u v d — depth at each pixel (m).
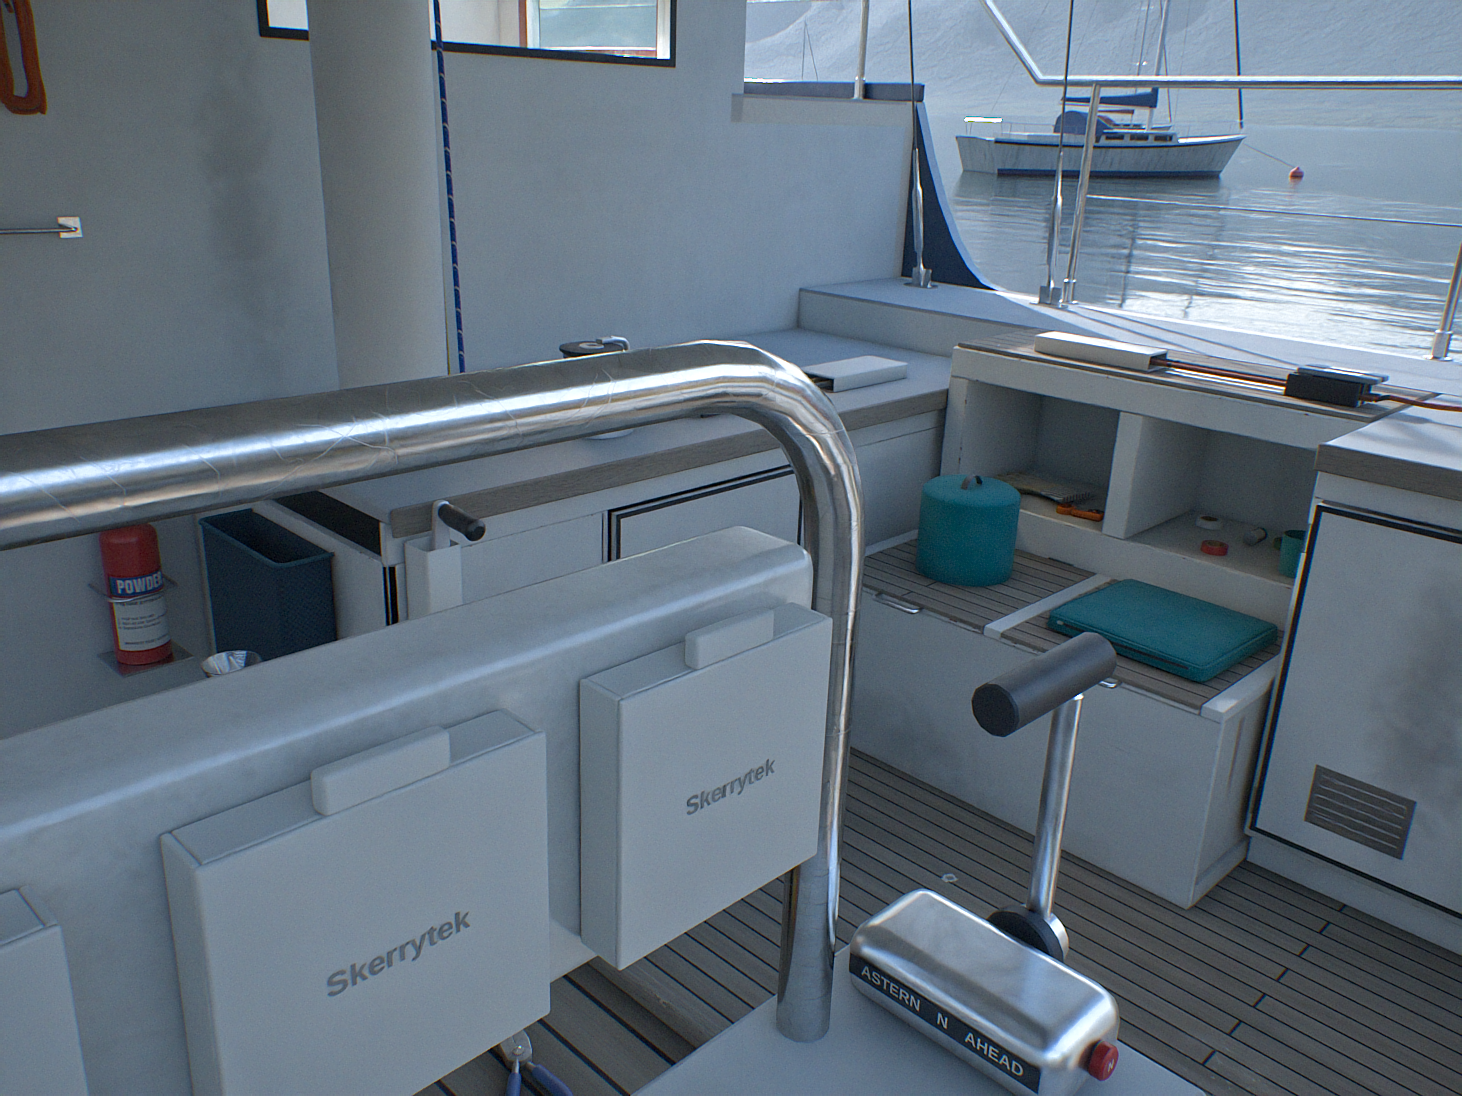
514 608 0.465
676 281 3.640
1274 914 2.491
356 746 0.395
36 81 2.299
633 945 0.483
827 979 0.698
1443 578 2.203
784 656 0.503
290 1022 0.374
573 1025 1.081
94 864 0.344
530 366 0.451
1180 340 3.324
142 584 2.622
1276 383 2.711
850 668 0.630
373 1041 0.400
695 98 3.507
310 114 2.733
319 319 2.873
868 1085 0.678
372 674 0.408
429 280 2.336
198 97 2.560
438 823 0.394
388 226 2.271
